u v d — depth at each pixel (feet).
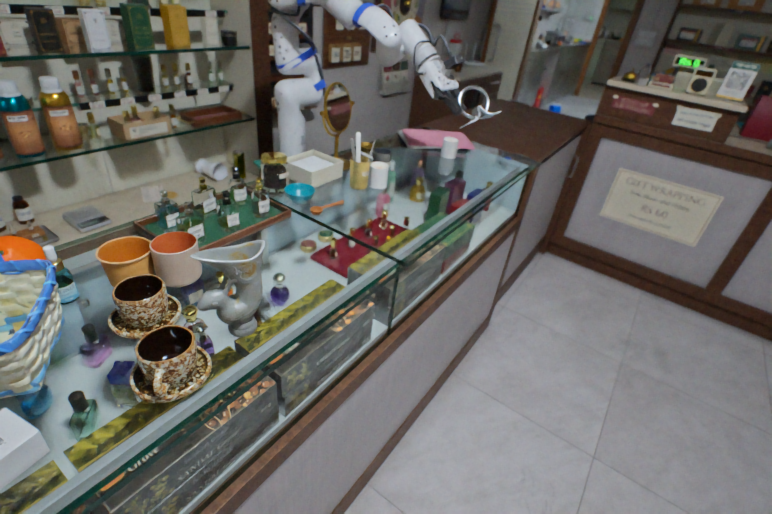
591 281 8.334
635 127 7.132
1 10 3.971
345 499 4.085
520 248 7.063
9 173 4.831
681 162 7.058
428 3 10.274
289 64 4.488
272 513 2.870
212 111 6.149
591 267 8.680
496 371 6.058
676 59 7.279
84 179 5.500
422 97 11.135
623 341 6.915
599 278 8.460
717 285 7.399
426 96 11.056
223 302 2.116
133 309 2.141
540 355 6.431
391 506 4.338
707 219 7.157
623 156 7.522
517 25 13.606
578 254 8.732
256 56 5.900
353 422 3.479
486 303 6.099
